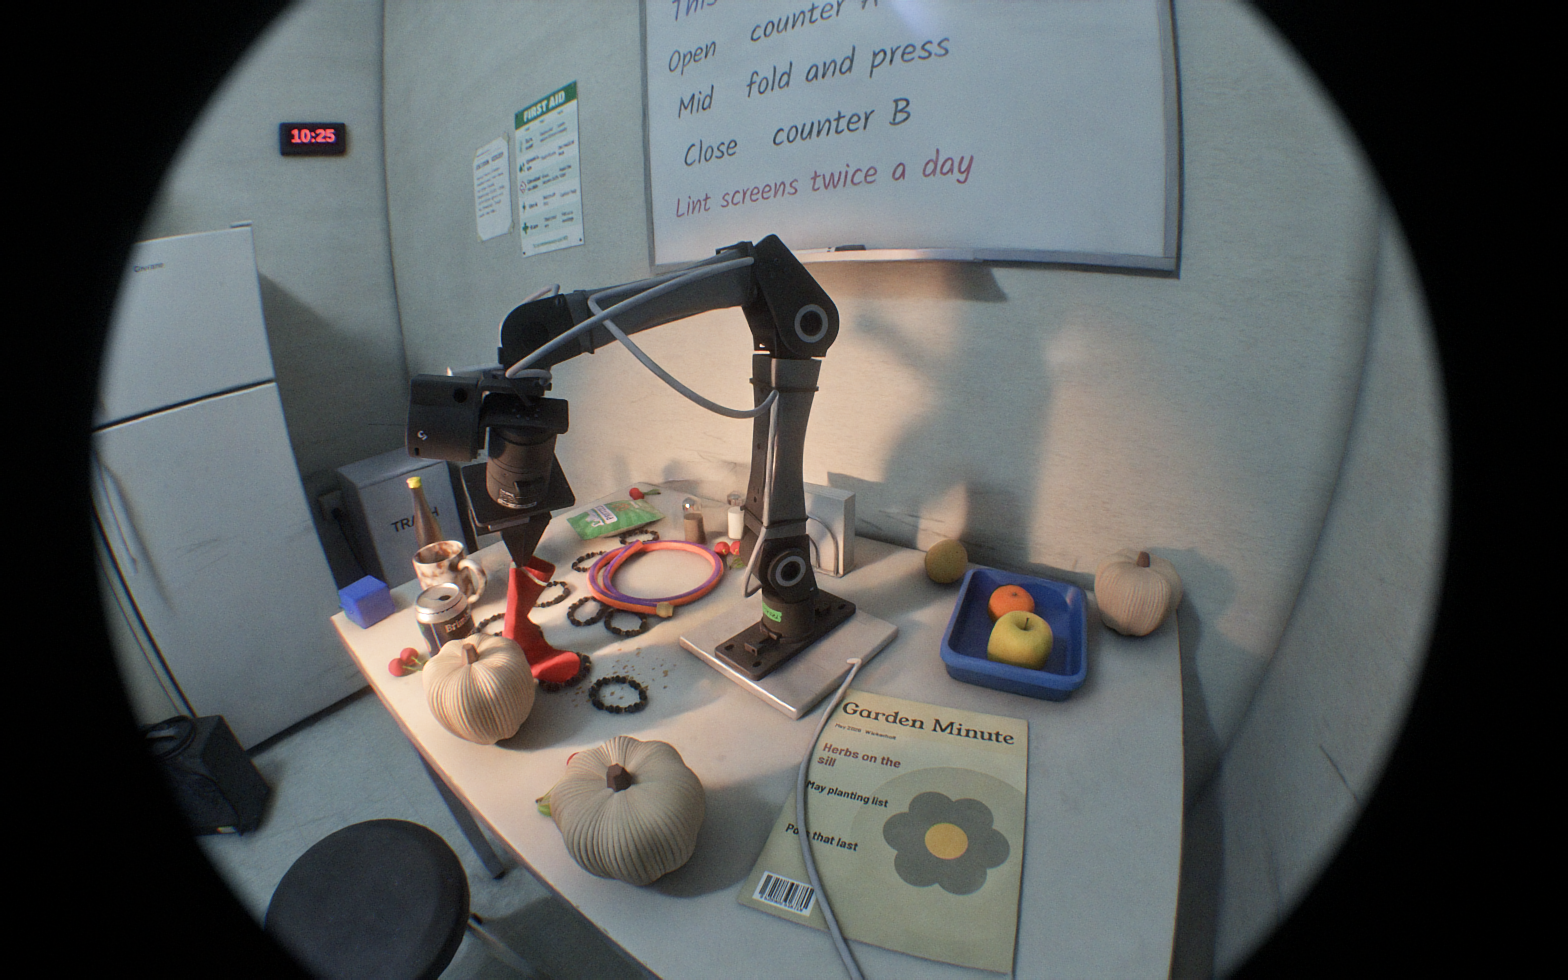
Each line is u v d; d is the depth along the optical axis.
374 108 1.584
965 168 0.661
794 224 0.839
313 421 1.706
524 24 1.047
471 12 1.150
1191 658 0.680
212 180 1.179
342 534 1.868
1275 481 0.553
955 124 0.645
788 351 0.520
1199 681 0.679
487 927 0.839
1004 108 0.601
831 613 0.685
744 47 0.769
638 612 0.731
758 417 0.564
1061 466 0.731
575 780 0.354
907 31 0.626
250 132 1.233
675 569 0.858
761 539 0.563
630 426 1.243
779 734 0.524
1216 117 0.462
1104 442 0.685
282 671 1.227
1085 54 0.515
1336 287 0.442
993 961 0.278
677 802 0.346
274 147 1.324
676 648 0.665
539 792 0.444
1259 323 0.516
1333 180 0.403
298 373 1.623
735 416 0.396
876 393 0.869
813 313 0.506
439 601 0.550
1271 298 0.498
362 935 0.457
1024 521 0.789
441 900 0.535
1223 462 0.592
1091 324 0.648
